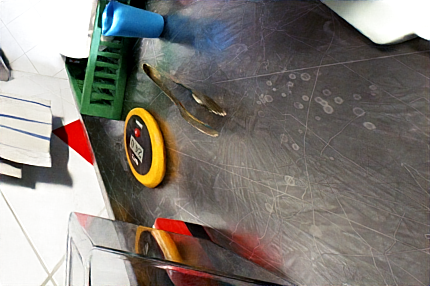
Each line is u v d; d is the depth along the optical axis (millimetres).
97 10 437
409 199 94
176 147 250
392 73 105
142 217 280
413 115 97
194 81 239
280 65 155
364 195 107
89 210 299
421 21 94
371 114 109
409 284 91
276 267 137
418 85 97
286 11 157
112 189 321
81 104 431
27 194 308
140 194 308
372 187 105
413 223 92
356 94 116
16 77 892
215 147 198
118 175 355
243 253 158
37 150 322
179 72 268
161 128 285
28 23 1011
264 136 158
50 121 411
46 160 290
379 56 110
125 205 295
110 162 386
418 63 98
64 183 341
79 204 306
